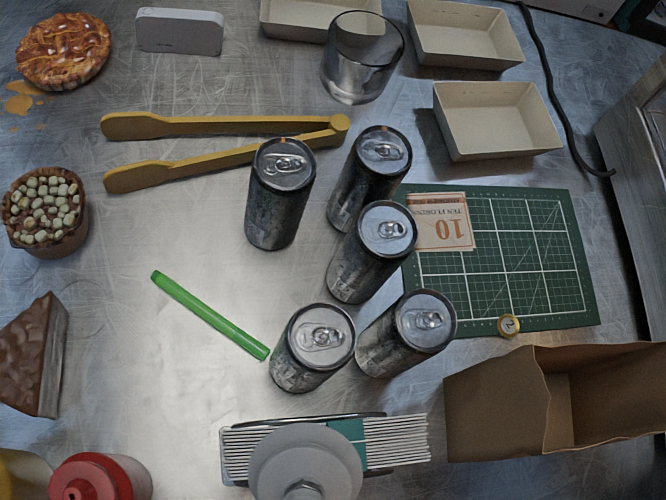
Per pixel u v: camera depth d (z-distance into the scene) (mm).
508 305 568
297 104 613
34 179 471
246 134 585
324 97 624
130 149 551
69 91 562
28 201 463
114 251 508
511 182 634
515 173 641
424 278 560
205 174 557
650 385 409
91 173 532
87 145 543
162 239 523
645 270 594
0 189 505
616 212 656
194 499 440
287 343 386
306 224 559
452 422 497
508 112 675
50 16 597
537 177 646
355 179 471
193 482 446
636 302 611
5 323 459
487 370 440
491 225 601
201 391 478
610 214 652
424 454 374
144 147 555
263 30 646
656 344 417
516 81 703
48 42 553
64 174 480
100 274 497
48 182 485
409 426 379
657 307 571
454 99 645
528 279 586
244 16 649
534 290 582
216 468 455
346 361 384
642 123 587
